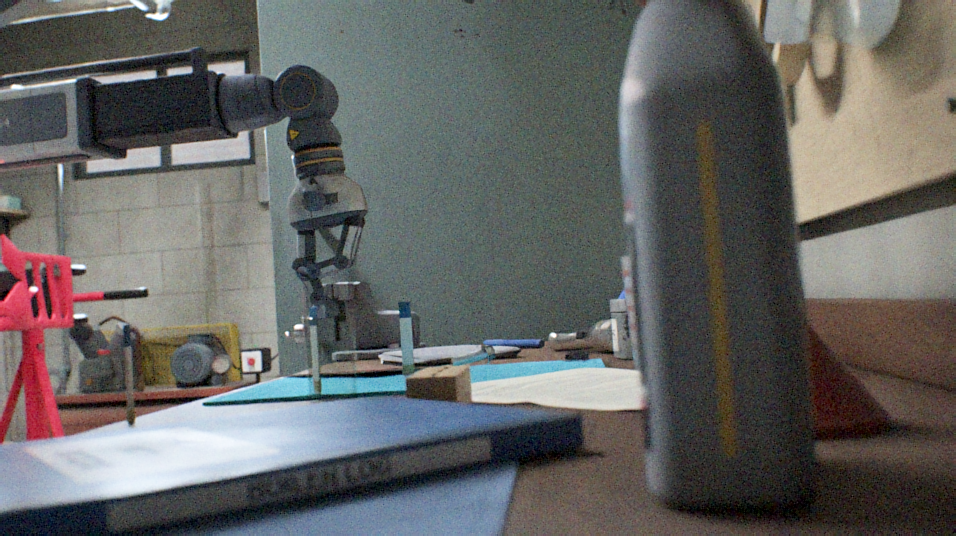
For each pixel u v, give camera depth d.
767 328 0.309
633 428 0.519
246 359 4.001
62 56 4.659
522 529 0.308
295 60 1.893
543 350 1.339
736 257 0.312
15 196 4.662
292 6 1.899
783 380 0.309
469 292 1.866
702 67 0.324
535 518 0.322
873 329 0.722
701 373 0.314
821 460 0.391
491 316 1.863
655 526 0.301
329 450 0.398
